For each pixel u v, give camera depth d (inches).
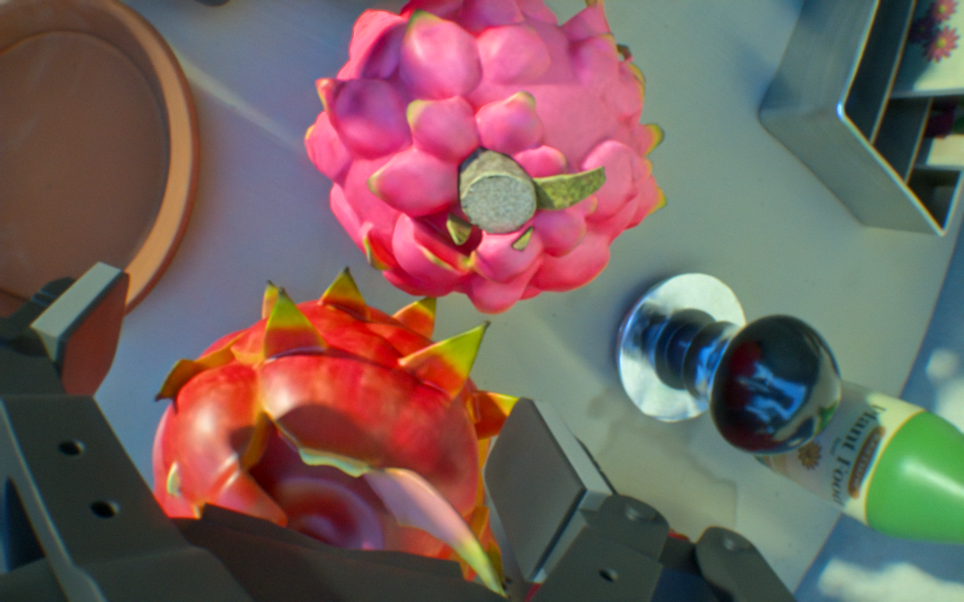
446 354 5.79
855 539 12.94
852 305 12.05
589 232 6.59
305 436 5.14
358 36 6.81
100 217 7.94
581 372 10.43
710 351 8.82
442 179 5.79
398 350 6.27
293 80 8.76
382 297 9.45
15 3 6.62
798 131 10.13
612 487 4.59
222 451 5.09
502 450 5.36
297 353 5.68
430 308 7.69
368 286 9.38
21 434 1.97
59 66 7.51
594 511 4.14
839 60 9.19
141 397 8.63
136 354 8.56
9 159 7.44
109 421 8.52
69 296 3.62
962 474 6.94
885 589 11.39
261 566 2.30
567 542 4.05
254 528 2.56
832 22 9.77
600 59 6.26
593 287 10.32
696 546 3.87
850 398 9.55
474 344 5.68
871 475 8.19
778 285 11.38
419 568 2.76
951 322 13.19
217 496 4.86
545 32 6.30
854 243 11.88
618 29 9.96
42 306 3.61
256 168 8.77
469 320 9.84
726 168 10.77
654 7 10.09
